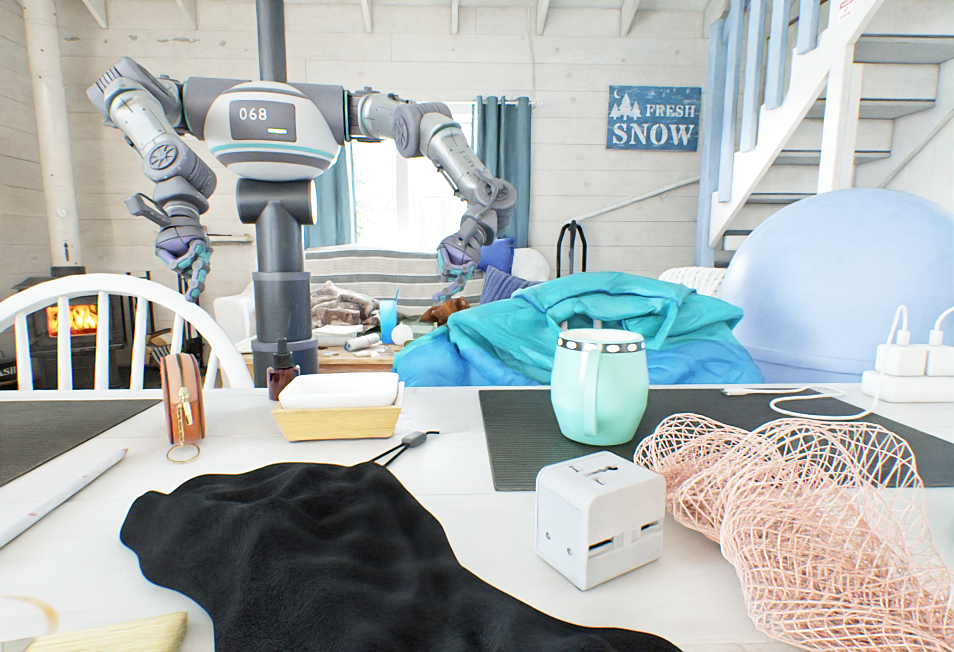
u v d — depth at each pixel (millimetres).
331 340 2394
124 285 774
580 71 3944
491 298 3382
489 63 3910
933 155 2625
